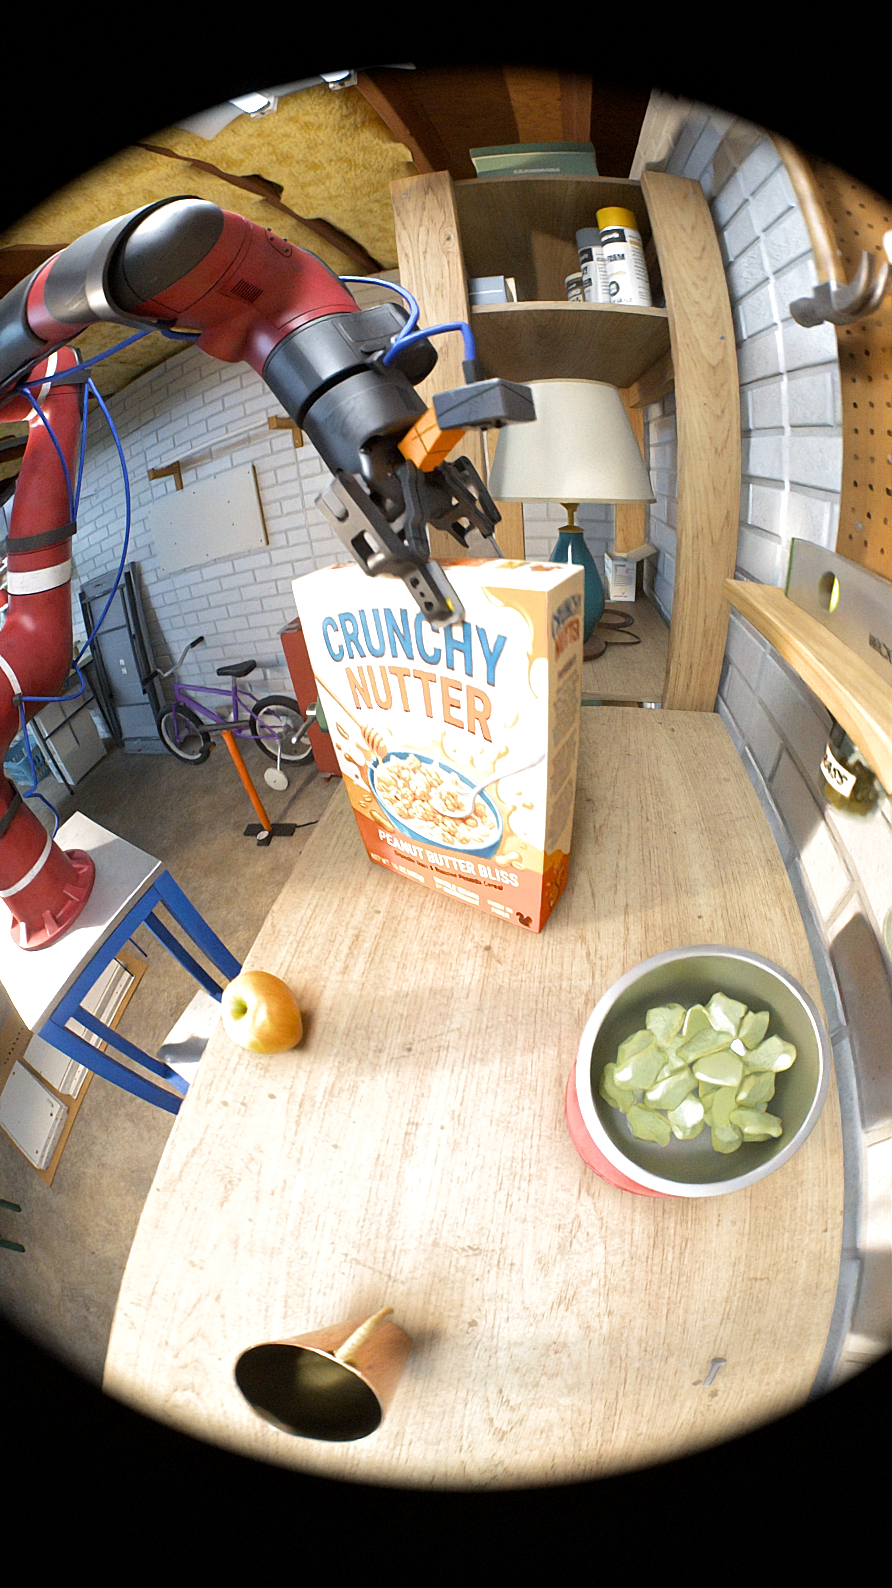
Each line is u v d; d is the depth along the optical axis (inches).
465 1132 10.46
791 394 11.30
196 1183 8.32
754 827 18.61
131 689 90.95
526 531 64.19
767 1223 6.03
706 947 10.49
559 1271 6.54
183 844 72.25
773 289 7.93
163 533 69.29
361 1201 8.64
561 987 14.13
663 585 43.14
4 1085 29.71
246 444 58.69
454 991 14.42
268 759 91.19
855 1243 3.97
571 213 11.68
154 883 21.21
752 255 7.31
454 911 17.12
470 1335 4.95
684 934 15.01
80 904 18.57
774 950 13.61
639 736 25.10
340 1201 8.60
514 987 14.34
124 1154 28.89
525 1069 11.96
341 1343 3.22
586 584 31.04
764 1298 3.82
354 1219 8.14
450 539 24.15
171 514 66.61
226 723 60.24
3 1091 27.63
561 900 17.03
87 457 57.99
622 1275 6.07
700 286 11.04
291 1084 11.71
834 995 11.70
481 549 11.34
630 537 46.95
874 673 7.72
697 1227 6.75
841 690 7.24
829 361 7.68
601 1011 9.63
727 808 19.82
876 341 4.19
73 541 71.82
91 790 89.79
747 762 23.50
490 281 14.66
